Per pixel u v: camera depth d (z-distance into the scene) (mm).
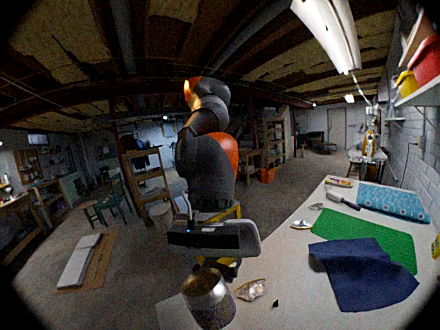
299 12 336
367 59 985
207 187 226
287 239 450
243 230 213
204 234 164
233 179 261
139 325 379
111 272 762
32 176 1061
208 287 142
